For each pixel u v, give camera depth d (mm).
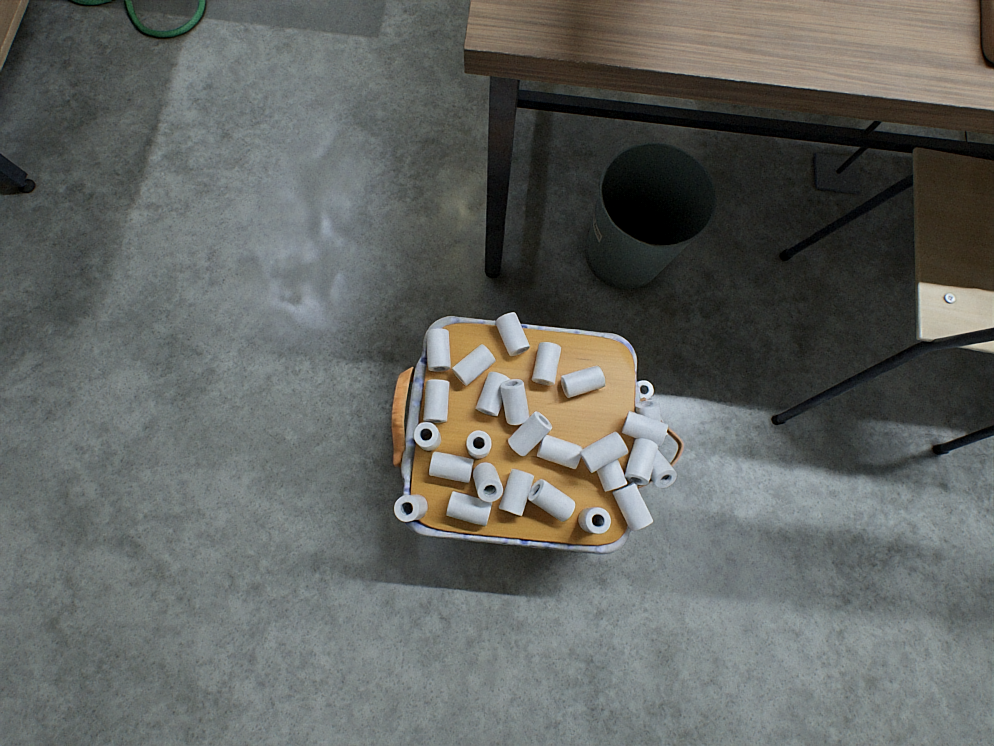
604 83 687
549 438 1010
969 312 907
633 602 1203
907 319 1389
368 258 1387
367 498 1241
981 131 694
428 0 1594
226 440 1264
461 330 1097
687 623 1195
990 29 672
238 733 1119
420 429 971
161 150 1446
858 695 1170
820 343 1366
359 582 1197
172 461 1249
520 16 673
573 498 1022
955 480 1290
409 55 1544
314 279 1369
